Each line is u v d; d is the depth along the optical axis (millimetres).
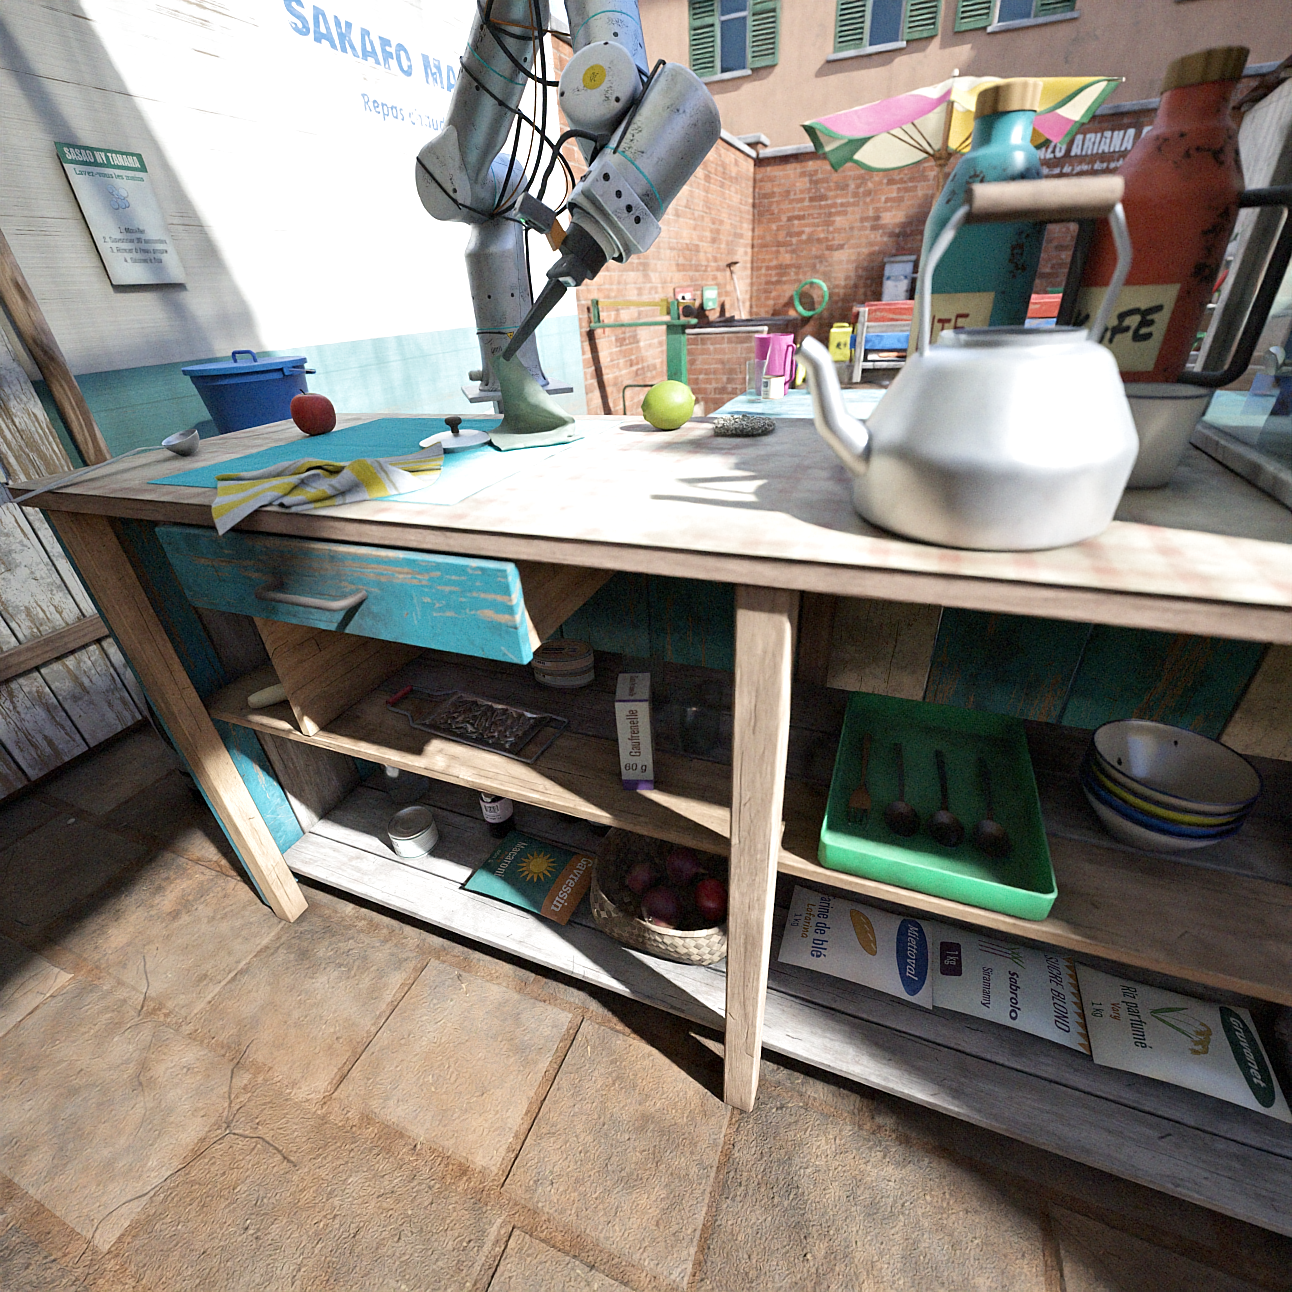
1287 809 694
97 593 856
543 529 515
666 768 817
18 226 1433
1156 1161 726
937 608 885
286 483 653
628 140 705
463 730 905
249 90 1859
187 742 985
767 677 506
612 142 715
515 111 1044
